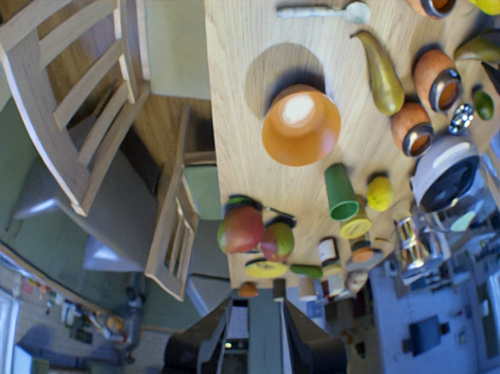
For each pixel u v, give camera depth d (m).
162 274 0.841
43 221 1.109
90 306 1.598
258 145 0.441
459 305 3.120
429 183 0.386
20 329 1.053
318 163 0.478
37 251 1.030
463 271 3.476
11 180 0.801
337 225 0.700
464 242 2.091
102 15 0.328
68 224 1.401
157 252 0.771
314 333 0.113
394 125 0.337
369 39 0.248
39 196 0.683
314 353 0.090
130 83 0.530
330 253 0.722
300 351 0.108
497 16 0.137
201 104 1.222
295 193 0.564
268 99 0.360
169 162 1.582
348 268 0.999
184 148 1.039
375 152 0.445
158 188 1.451
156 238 0.799
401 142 0.330
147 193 1.279
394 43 0.259
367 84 0.323
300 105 0.360
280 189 0.551
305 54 0.296
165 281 0.874
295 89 0.297
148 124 1.307
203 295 1.530
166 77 0.620
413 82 0.303
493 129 0.328
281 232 0.596
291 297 2.826
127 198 1.078
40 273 1.027
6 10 0.479
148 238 1.241
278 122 0.386
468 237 2.017
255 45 0.289
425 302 3.265
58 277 1.232
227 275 1.667
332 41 0.276
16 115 0.793
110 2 0.336
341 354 0.088
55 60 0.853
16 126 0.807
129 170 1.119
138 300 2.099
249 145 0.441
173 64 0.587
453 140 0.342
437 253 0.459
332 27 0.260
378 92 0.286
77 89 0.327
